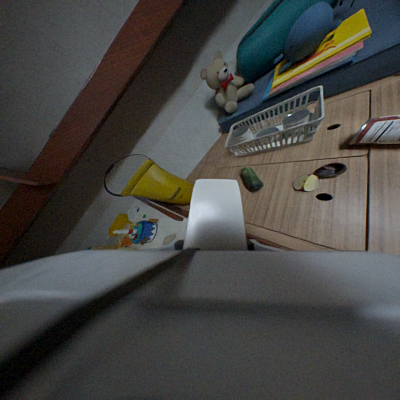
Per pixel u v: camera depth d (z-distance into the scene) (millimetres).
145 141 597
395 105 269
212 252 61
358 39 273
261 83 529
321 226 254
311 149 342
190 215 102
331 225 245
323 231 249
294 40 321
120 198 670
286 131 323
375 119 231
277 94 413
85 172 542
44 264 52
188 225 97
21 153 433
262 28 415
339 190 263
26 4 322
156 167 450
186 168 739
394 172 225
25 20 331
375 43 278
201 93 607
